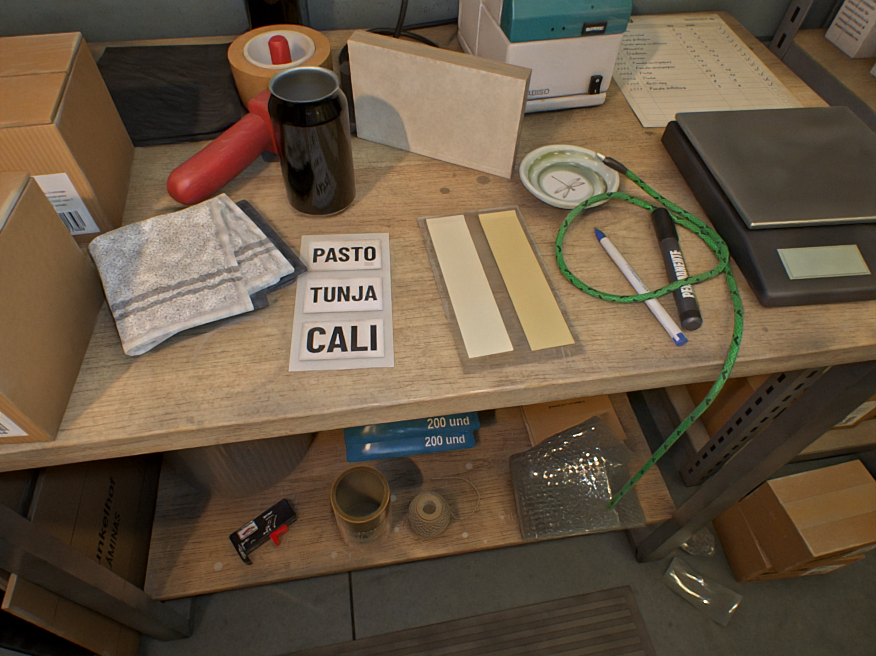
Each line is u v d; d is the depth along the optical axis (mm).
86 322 429
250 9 650
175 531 964
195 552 943
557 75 603
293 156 468
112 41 732
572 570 1148
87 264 435
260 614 1086
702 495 894
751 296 476
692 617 1099
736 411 1056
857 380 587
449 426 978
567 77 608
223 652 1046
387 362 426
